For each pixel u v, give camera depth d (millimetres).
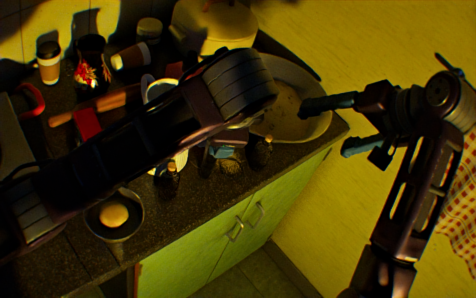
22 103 835
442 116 411
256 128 951
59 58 851
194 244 921
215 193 822
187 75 411
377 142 592
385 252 435
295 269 1556
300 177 1141
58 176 404
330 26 991
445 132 405
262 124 956
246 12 1077
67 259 647
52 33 877
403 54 858
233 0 1056
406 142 525
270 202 1118
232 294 1524
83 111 770
